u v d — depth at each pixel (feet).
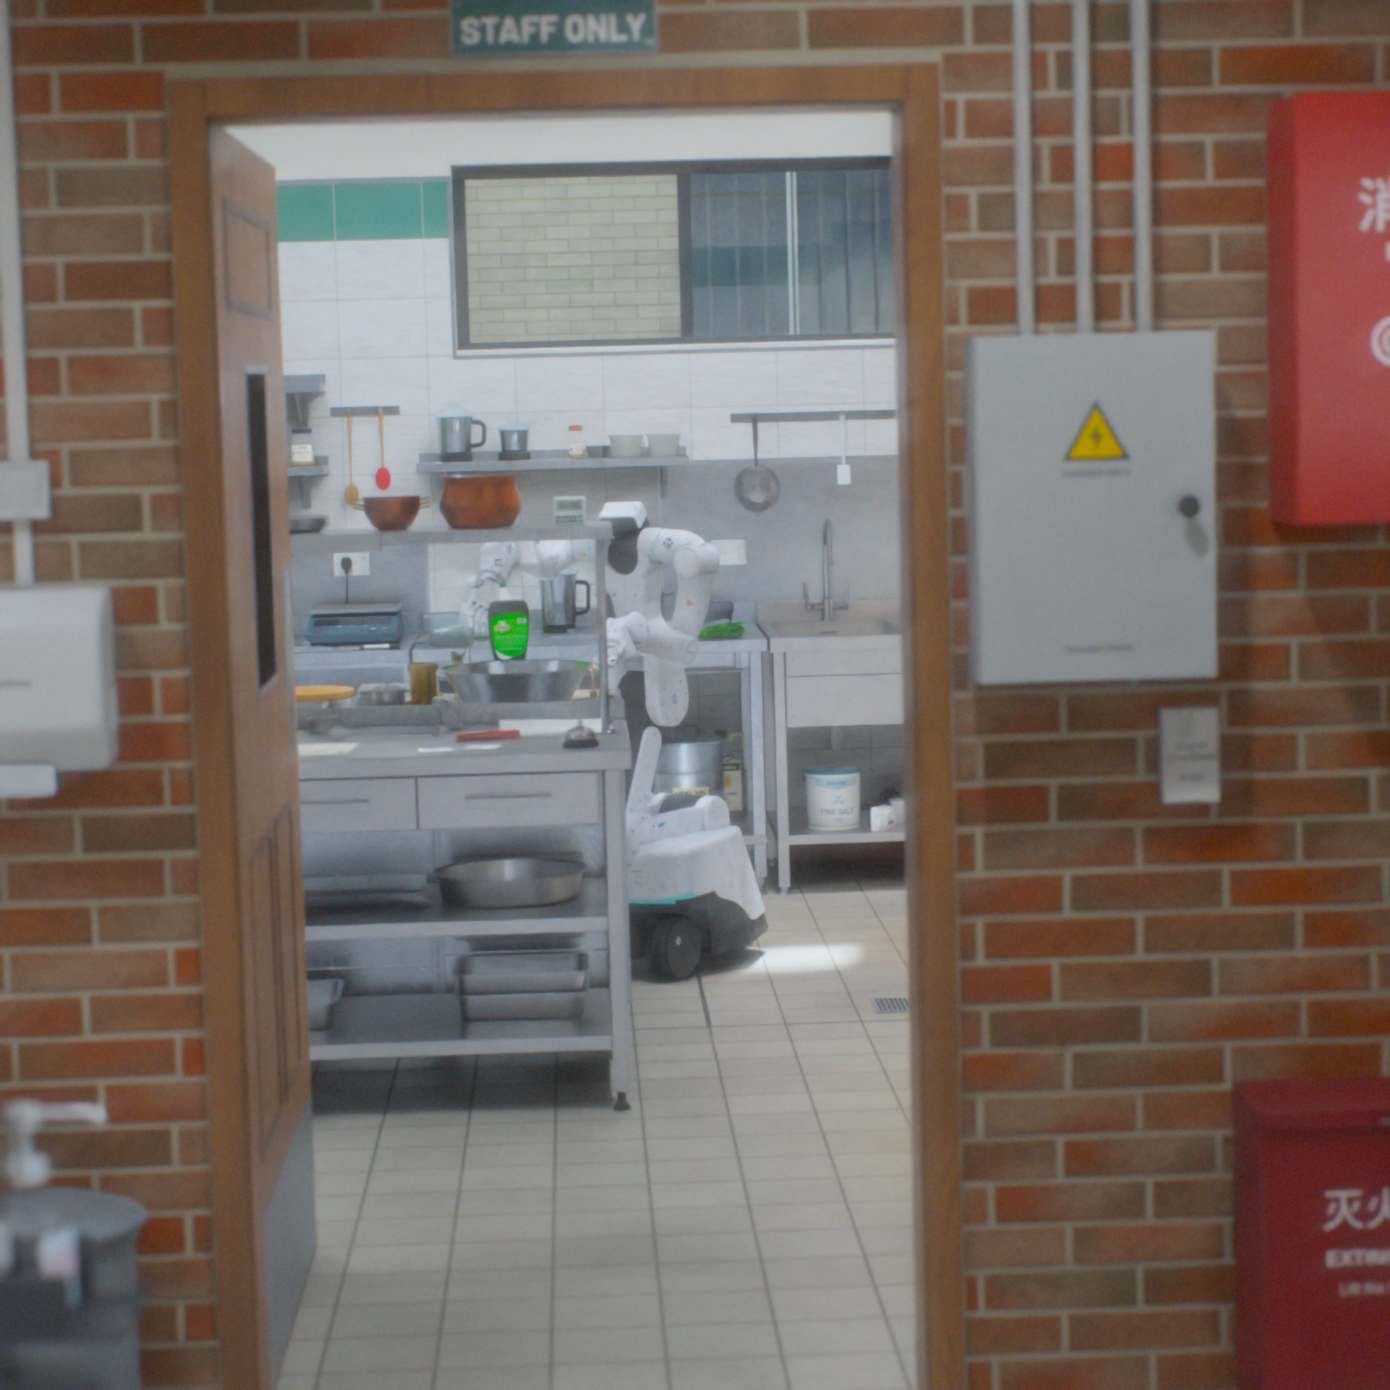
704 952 29.232
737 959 29.990
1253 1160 15.484
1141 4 15.317
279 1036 17.988
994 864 15.866
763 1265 19.574
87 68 15.331
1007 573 15.327
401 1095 24.576
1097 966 15.935
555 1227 20.591
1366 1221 15.352
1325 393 15.044
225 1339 15.892
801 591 35.598
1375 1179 15.334
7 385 15.393
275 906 18.100
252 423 18.446
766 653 35.457
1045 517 15.308
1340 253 14.984
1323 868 15.934
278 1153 17.842
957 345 15.613
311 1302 19.038
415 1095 24.563
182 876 15.710
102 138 15.355
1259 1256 15.412
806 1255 19.772
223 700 15.588
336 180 34.953
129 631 15.589
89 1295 8.924
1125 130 15.555
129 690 15.613
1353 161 14.945
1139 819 15.875
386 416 35.233
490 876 25.217
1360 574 15.799
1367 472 15.088
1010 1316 16.096
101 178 15.372
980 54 15.481
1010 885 15.878
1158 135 15.564
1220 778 15.880
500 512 24.573
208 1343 15.951
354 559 35.252
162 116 15.366
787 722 33.404
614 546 29.494
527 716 25.666
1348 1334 15.402
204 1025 15.797
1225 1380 16.166
